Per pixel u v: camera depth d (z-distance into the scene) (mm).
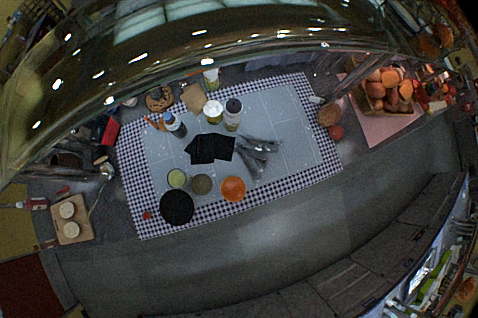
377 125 763
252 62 714
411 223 1152
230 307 1374
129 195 731
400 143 1645
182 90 773
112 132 694
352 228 1560
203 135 692
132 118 763
